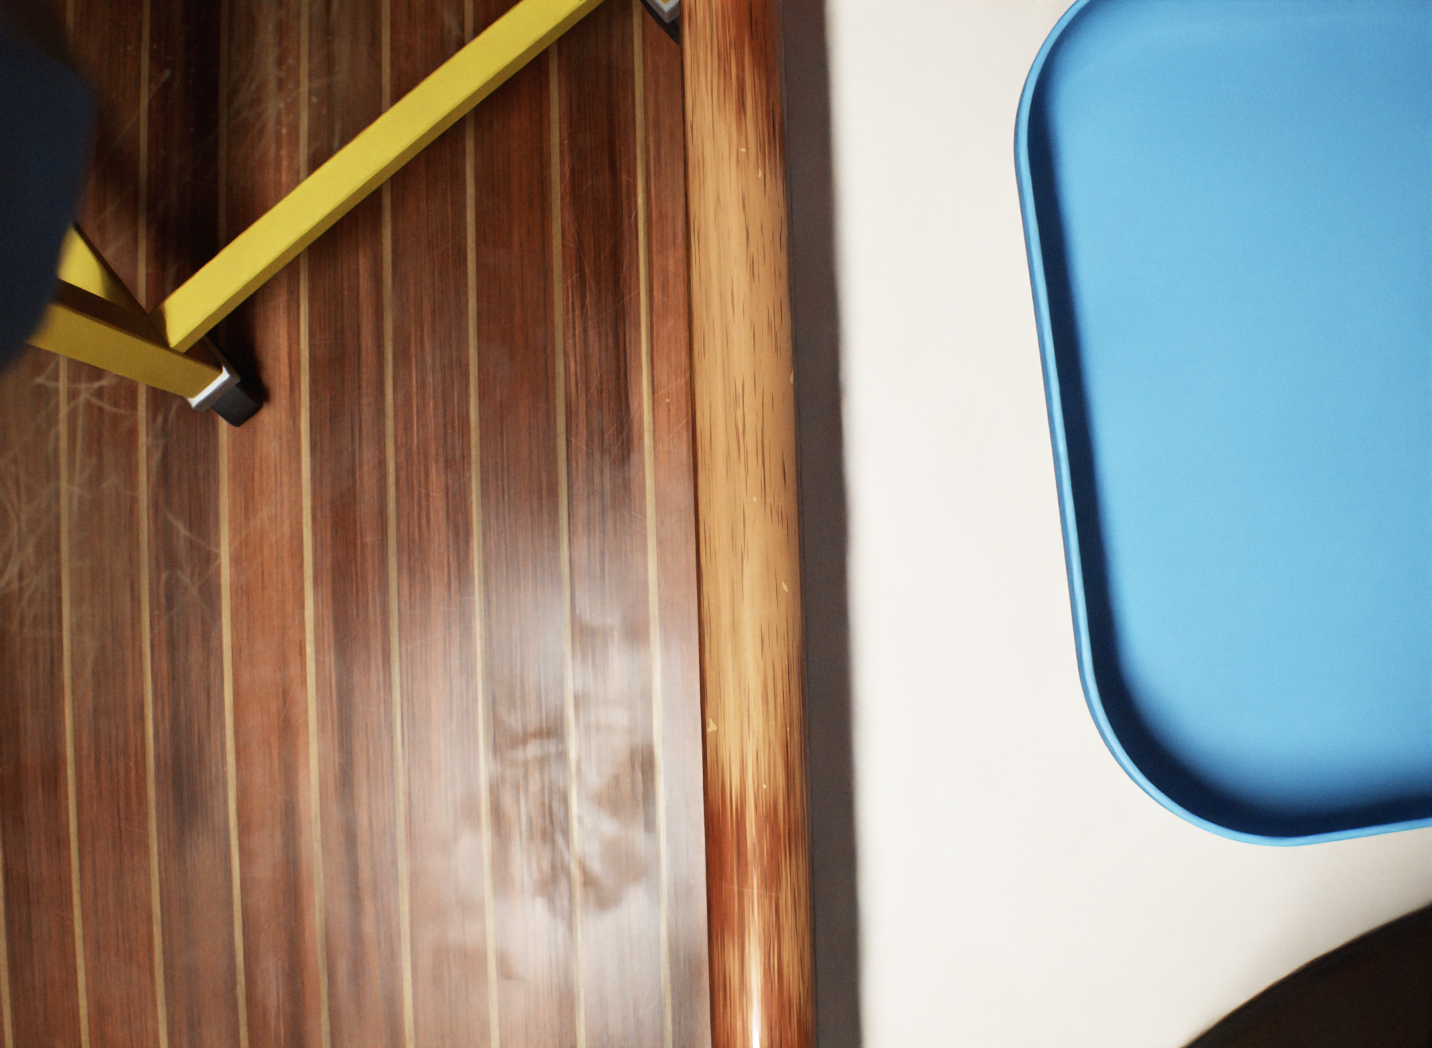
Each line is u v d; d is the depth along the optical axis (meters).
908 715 0.360
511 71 1.093
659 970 1.250
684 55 0.332
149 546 1.276
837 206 0.365
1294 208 0.360
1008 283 0.363
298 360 1.278
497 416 1.272
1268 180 0.360
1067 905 0.357
